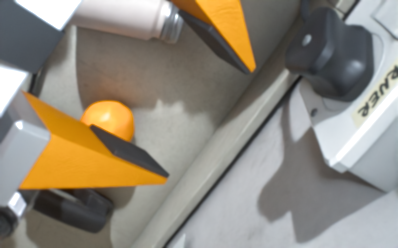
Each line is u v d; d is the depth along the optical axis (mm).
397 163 172
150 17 340
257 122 362
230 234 326
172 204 466
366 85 169
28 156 92
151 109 441
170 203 477
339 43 171
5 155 87
